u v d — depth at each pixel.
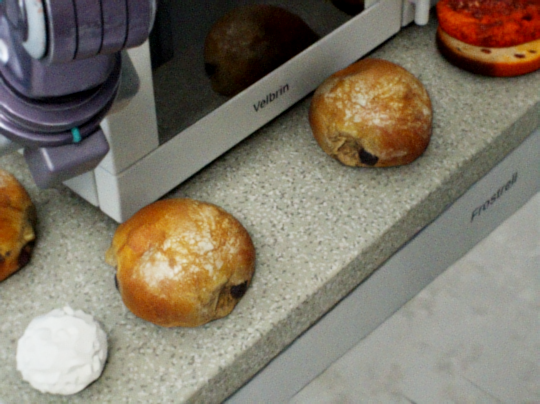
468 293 0.747
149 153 0.817
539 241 0.782
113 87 0.491
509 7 0.994
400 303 0.981
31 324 0.729
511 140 0.954
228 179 0.888
